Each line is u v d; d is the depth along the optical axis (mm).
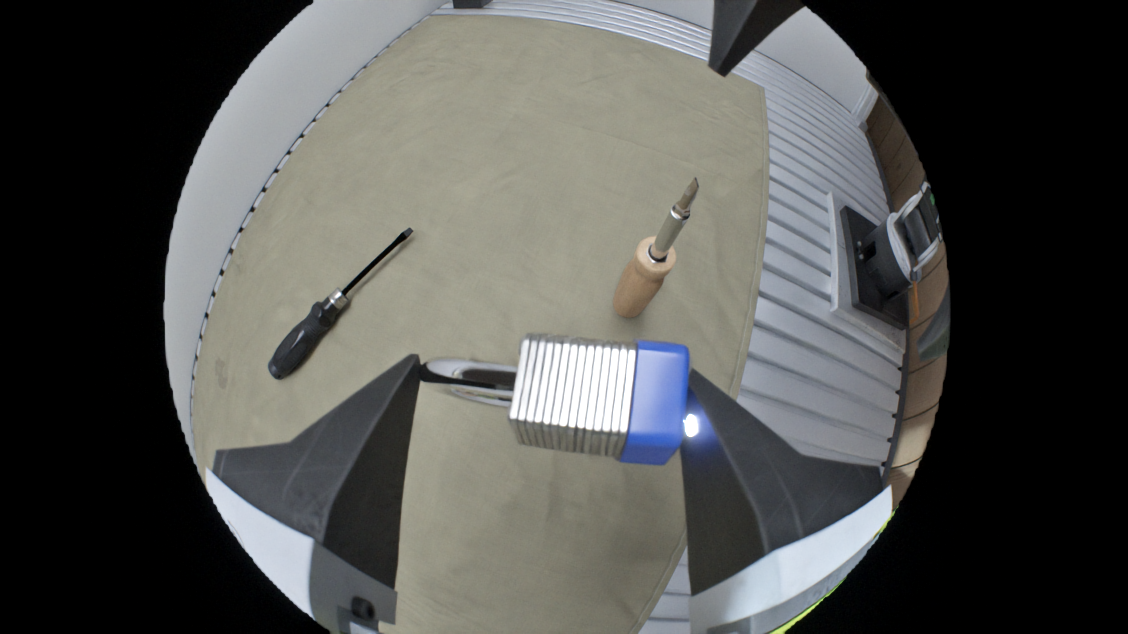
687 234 360
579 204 366
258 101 276
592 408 73
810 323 334
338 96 435
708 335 327
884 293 310
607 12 519
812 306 341
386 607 50
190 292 272
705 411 73
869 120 964
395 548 65
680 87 439
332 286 334
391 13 427
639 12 534
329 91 421
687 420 82
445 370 83
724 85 452
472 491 281
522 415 74
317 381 303
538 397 75
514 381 80
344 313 325
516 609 244
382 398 73
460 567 256
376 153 389
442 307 330
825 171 410
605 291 338
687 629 231
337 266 341
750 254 356
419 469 284
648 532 271
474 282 338
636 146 395
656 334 327
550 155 386
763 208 376
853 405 305
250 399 290
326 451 55
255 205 371
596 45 468
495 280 339
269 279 335
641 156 390
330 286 334
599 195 371
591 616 242
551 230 356
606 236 356
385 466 68
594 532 272
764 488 51
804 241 366
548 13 509
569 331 326
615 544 268
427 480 282
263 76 249
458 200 366
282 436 282
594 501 281
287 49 259
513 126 400
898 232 263
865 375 328
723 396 79
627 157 389
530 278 340
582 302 334
